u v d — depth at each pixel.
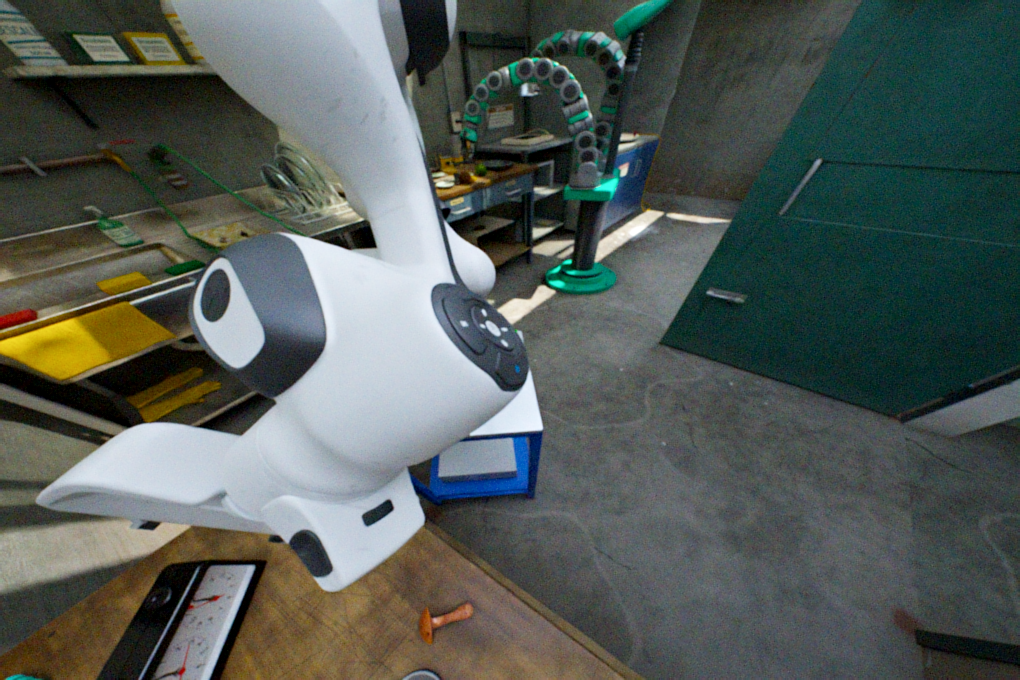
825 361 1.402
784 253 1.190
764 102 3.114
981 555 1.019
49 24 0.933
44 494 0.165
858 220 1.016
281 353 0.131
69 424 1.197
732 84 3.137
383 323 0.123
